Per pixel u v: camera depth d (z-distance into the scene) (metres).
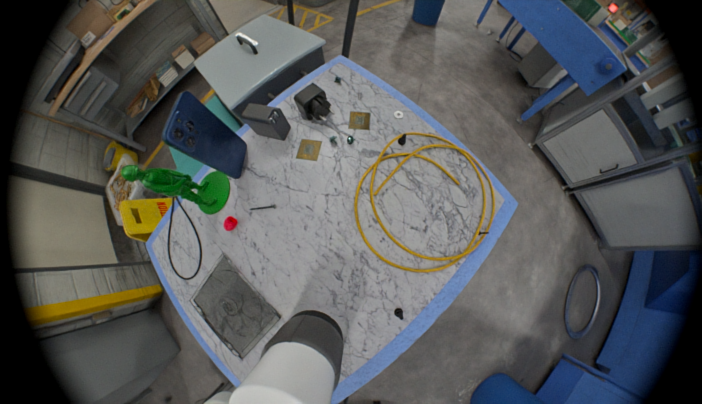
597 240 0.991
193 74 1.368
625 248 0.709
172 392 0.737
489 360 0.849
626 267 0.908
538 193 1.085
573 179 0.952
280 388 0.086
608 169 0.655
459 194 0.260
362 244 0.246
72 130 0.629
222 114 0.557
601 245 0.979
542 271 0.964
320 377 0.116
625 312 0.687
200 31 1.170
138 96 1.044
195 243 0.244
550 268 0.965
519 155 1.147
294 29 0.414
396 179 0.265
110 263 0.680
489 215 0.253
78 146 0.672
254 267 0.239
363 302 0.230
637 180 0.495
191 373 0.803
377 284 0.235
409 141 0.277
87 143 0.780
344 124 0.284
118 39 0.609
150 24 0.749
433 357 0.876
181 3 0.820
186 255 0.239
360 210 0.256
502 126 1.198
